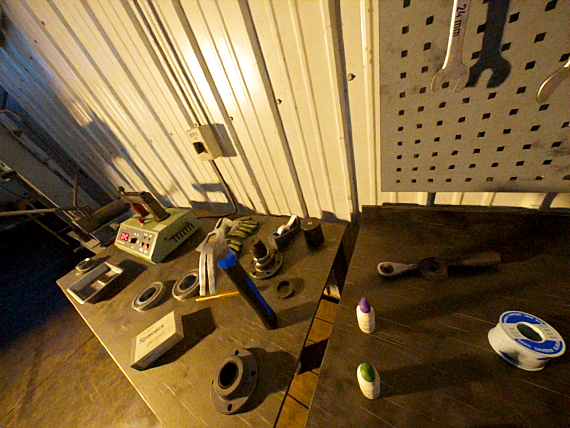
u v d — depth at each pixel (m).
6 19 0.995
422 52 0.362
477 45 0.328
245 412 0.371
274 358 0.433
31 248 4.279
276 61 0.540
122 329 0.623
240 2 0.482
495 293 0.383
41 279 2.901
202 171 1.047
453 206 0.563
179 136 0.946
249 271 0.654
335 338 0.397
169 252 0.896
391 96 0.424
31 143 2.333
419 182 0.511
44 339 1.847
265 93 0.593
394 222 0.619
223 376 0.411
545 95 0.297
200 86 0.708
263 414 0.362
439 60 0.359
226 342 0.493
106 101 1.040
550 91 0.292
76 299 0.765
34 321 2.117
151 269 0.854
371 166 0.600
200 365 0.465
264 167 0.817
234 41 0.557
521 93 0.339
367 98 0.494
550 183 0.395
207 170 1.019
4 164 1.006
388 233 0.589
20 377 1.569
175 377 0.459
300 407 0.811
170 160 1.125
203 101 0.741
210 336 0.519
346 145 0.585
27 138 2.202
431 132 0.432
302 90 0.556
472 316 0.363
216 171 0.973
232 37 0.553
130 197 0.942
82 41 0.842
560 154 0.363
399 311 0.405
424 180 0.502
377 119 0.516
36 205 4.596
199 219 1.137
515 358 0.291
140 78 0.822
